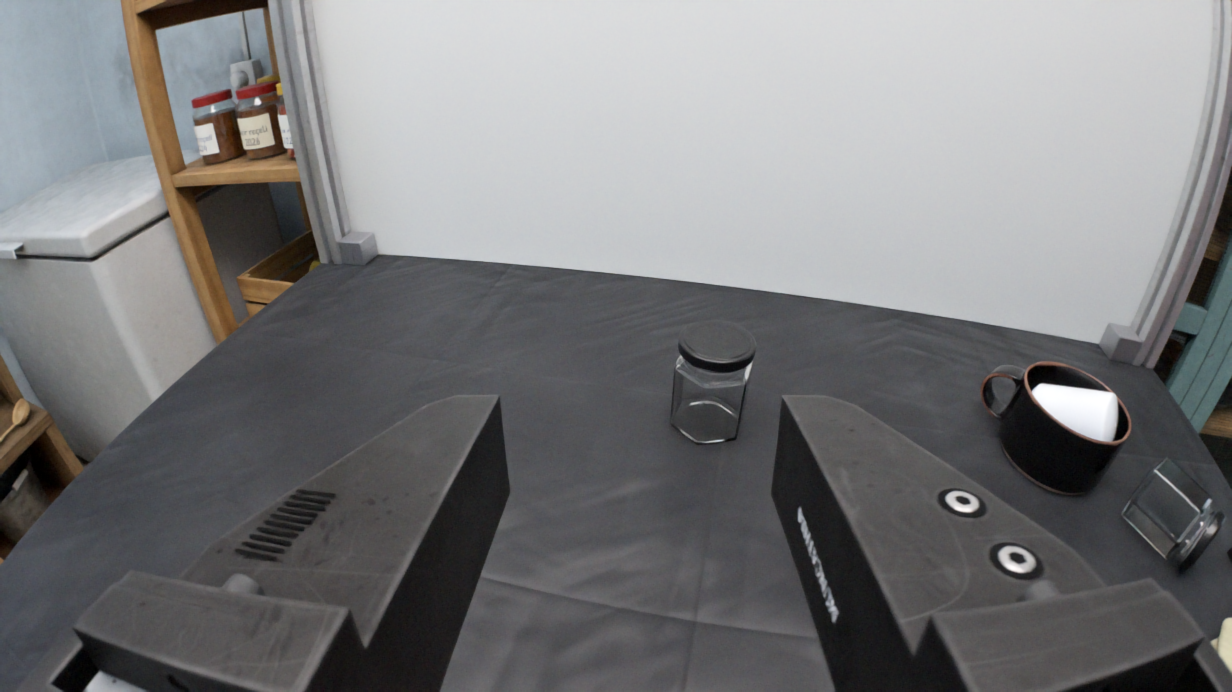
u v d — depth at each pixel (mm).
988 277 584
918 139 523
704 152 592
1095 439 354
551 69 574
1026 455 405
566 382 529
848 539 76
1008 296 589
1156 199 463
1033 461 399
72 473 1080
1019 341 587
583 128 607
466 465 98
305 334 602
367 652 57
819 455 95
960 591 61
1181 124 404
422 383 528
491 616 334
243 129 824
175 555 351
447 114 630
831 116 535
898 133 526
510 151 642
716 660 309
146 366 942
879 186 564
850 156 554
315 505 82
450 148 655
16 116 1023
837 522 82
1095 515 371
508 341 585
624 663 309
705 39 521
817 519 92
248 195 1145
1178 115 400
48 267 842
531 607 340
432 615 78
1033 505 388
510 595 347
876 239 599
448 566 86
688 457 449
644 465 442
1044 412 384
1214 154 375
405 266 736
